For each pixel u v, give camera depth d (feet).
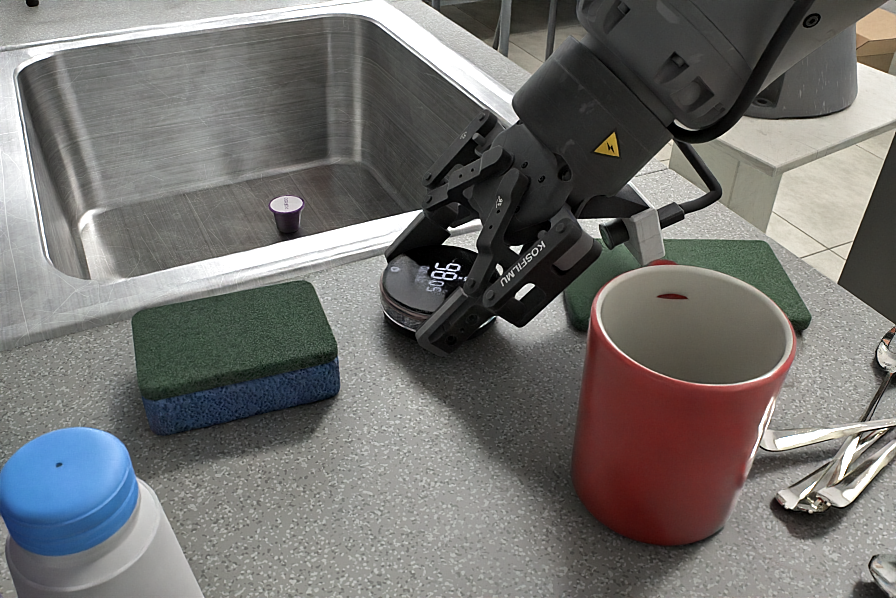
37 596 0.782
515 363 1.462
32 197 1.866
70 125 2.729
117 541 0.798
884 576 1.101
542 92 1.333
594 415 1.093
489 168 1.459
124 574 0.796
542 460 1.280
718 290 1.155
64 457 0.786
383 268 1.686
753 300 1.120
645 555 1.143
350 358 1.461
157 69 2.779
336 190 3.060
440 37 2.797
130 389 1.381
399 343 1.497
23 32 2.767
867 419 1.331
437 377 1.427
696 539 1.142
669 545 1.142
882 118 2.851
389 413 1.354
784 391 1.420
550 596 1.087
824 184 8.260
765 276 1.642
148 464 1.251
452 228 1.793
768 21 1.191
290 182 3.101
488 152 1.472
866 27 10.319
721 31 1.195
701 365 1.231
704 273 1.153
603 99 1.286
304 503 1.201
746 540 1.166
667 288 1.176
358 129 3.169
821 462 1.289
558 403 1.383
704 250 1.712
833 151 2.689
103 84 2.722
